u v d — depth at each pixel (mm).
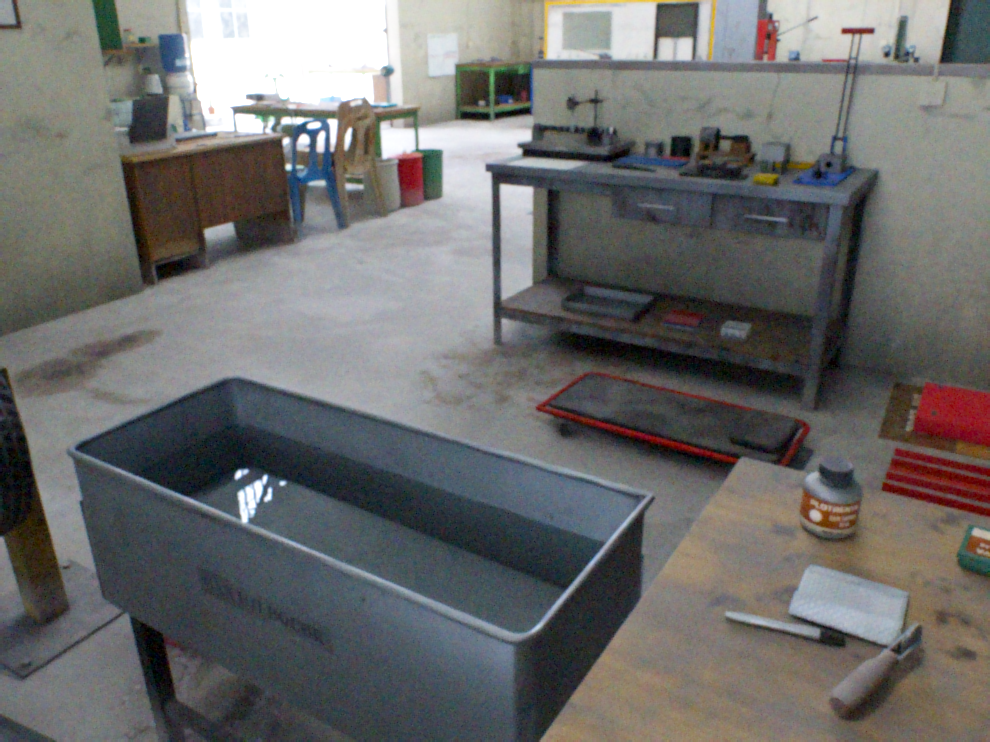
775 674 874
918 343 3420
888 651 866
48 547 2055
